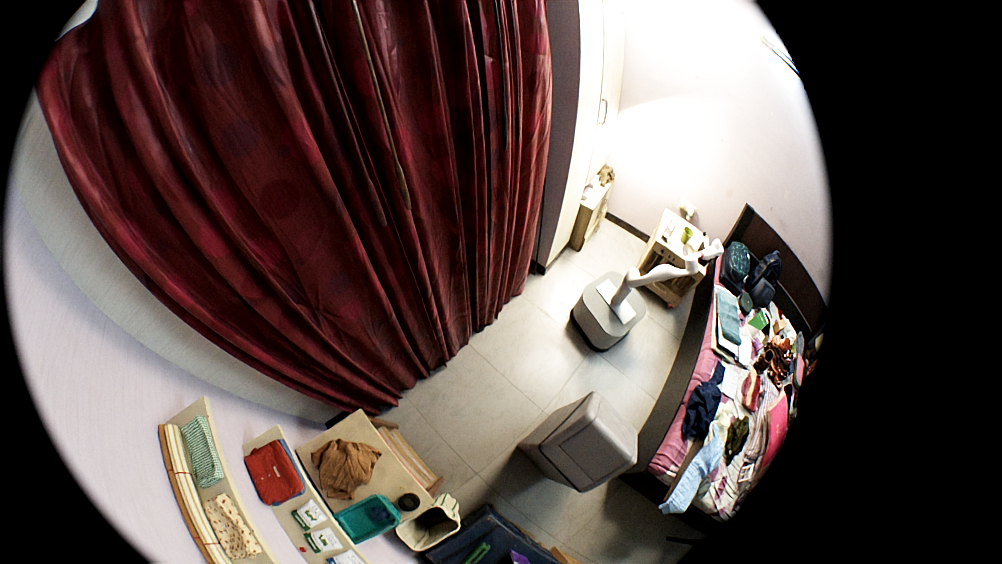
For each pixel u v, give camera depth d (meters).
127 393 0.279
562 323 1.737
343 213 0.593
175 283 0.393
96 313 0.292
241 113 0.368
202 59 0.258
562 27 0.796
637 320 1.296
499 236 1.195
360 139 0.540
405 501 0.684
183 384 0.553
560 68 0.969
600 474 0.534
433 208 0.844
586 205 1.808
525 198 1.227
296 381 0.860
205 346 0.646
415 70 0.537
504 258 1.370
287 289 0.657
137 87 0.181
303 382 0.830
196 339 0.612
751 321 0.630
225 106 0.339
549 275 2.053
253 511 0.367
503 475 1.105
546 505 0.870
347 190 0.613
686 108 1.011
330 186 0.536
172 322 0.530
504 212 1.085
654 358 1.287
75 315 0.196
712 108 0.788
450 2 0.446
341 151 0.542
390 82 0.512
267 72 0.327
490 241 1.179
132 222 0.299
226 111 0.345
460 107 0.689
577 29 0.747
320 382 0.971
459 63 0.576
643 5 0.748
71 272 0.214
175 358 0.569
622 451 0.512
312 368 0.888
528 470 1.087
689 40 0.626
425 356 1.455
